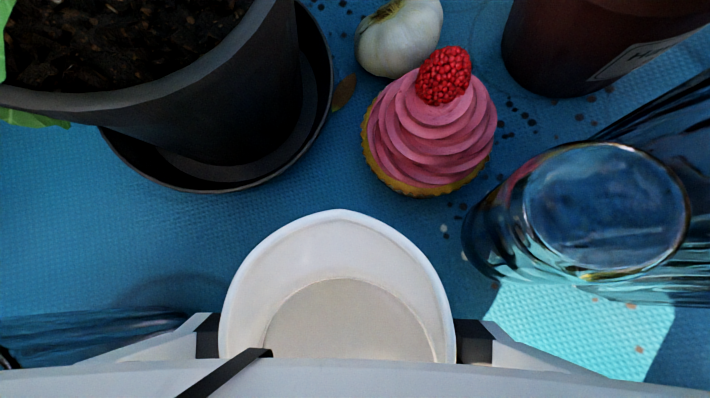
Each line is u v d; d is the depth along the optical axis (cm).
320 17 23.4
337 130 21.9
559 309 19.1
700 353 18.5
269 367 6.9
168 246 21.1
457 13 22.9
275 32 12.6
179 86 10.9
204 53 11.7
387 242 9.8
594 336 18.8
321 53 20.9
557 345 18.8
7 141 22.8
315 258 10.7
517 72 20.8
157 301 20.5
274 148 20.9
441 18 19.6
